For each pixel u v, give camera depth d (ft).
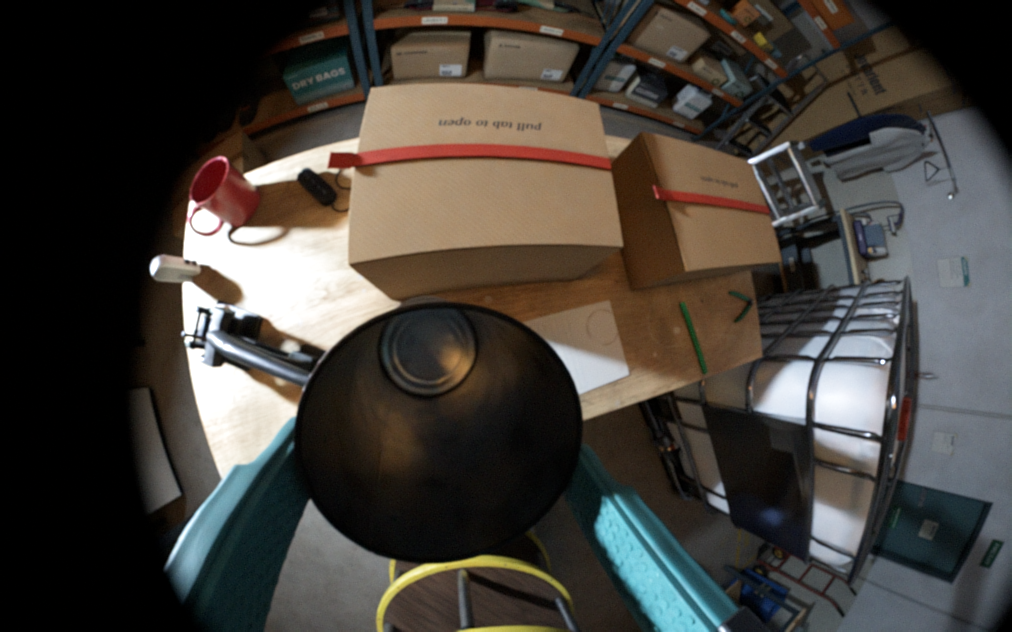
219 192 0.352
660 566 0.219
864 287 3.041
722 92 3.428
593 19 2.106
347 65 1.355
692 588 0.196
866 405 1.692
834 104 3.091
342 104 1.999
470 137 0.694
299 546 2.412
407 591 1.500
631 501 0.304
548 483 0.388
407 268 0.782
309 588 2.401
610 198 0.961
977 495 2.767
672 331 1.874
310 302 0.893
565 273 1.308
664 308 1.828
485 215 0.767
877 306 2.478
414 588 1.528
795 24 1.940
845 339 2.299
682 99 4.044
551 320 1.484
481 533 0.348
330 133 2.071
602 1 2.090
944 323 3.468
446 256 0.782
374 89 0.478
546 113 0.797
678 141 1.182
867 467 1.835
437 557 0.284
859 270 4.336
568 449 0.377
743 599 6.912
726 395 3.049
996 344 2.309
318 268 0.890
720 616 0.168
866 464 1.827
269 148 1.557
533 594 1.988
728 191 1.379
